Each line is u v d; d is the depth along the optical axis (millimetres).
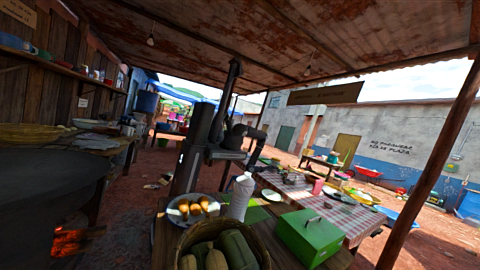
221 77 3052
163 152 3130
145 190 1598
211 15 1235
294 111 8814
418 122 4312
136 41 1858
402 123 4596
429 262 1471
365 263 1260
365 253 1389
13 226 398
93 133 1239
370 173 4569
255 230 526
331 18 1076
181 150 942
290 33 1300
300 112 8398
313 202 884
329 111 6760
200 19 1306
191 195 634
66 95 1372
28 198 416
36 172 542
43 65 943
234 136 866
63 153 740
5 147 656
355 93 1642
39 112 1127
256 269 310
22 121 1012
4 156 598
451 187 3617
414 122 4381
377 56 1464
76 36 1321
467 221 2918
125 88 2997
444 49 1199
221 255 319
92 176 593
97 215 1020
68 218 725
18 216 400
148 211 1288
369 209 977
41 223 452
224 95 951
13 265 418
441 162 1042
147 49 2182
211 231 433
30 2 885
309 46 1459
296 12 1070
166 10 1250
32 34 942
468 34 1026
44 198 424
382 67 1460
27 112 1029
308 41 1292
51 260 538
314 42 1309
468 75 1024
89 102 1790
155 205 1392
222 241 362
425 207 3480
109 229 1034
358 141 5578
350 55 1504
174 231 441
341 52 1493
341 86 1796
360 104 5601
